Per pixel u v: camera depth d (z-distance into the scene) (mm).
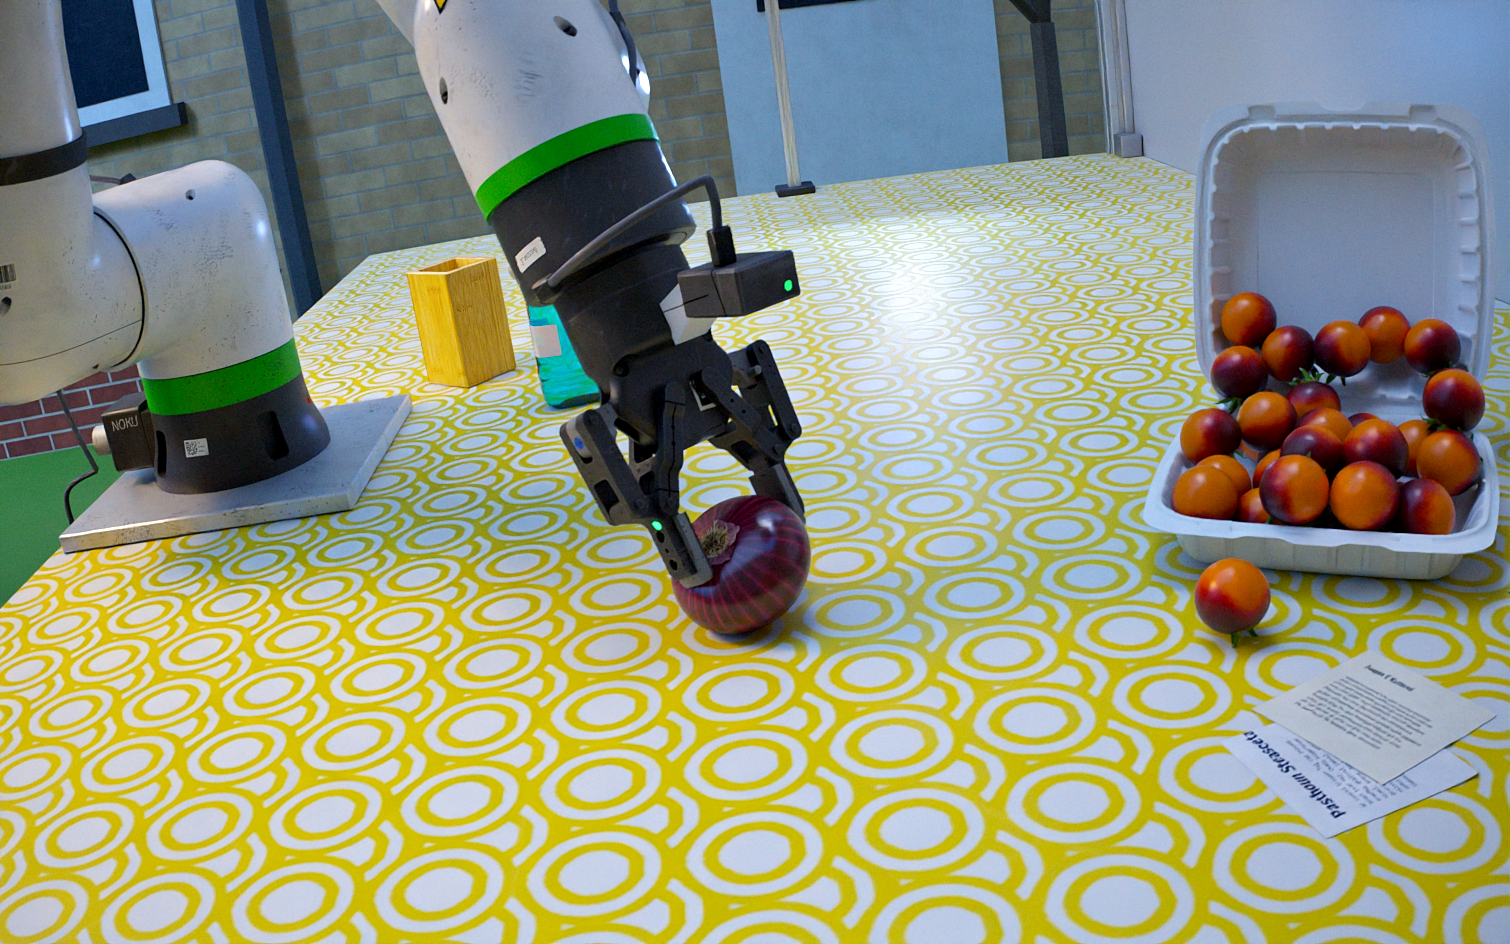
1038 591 699
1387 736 521
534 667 695
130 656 768
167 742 661
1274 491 645
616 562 810
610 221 648
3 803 614
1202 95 1739
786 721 612
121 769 638
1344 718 540
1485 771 487
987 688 615
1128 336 1114
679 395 679
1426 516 623
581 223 647
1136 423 915
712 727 616
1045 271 1370
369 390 1283
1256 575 601
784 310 1350
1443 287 780
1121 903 459
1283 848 470
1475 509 654
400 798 589
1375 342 778
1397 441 647
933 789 545
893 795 545
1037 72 3389
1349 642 600
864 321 1268
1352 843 464
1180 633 635
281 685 709
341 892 524
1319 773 508
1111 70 2020
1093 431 911
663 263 670
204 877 542
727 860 518
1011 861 492
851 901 484
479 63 643
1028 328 1174
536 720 642
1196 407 929
